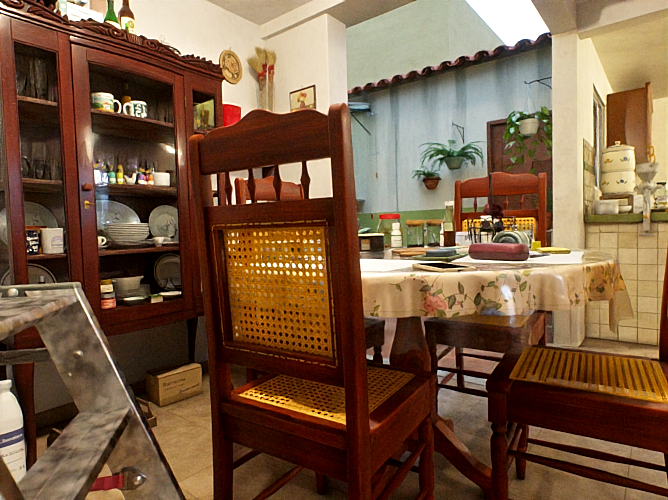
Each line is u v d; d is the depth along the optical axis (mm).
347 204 753
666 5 2473
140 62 1820
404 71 6404
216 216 948
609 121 4123
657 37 3284
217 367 996
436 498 1320
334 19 2657
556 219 2896
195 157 951
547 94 4405
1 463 431
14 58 1489
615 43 3372
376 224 5807
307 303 866
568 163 2832
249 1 2593
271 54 2800
